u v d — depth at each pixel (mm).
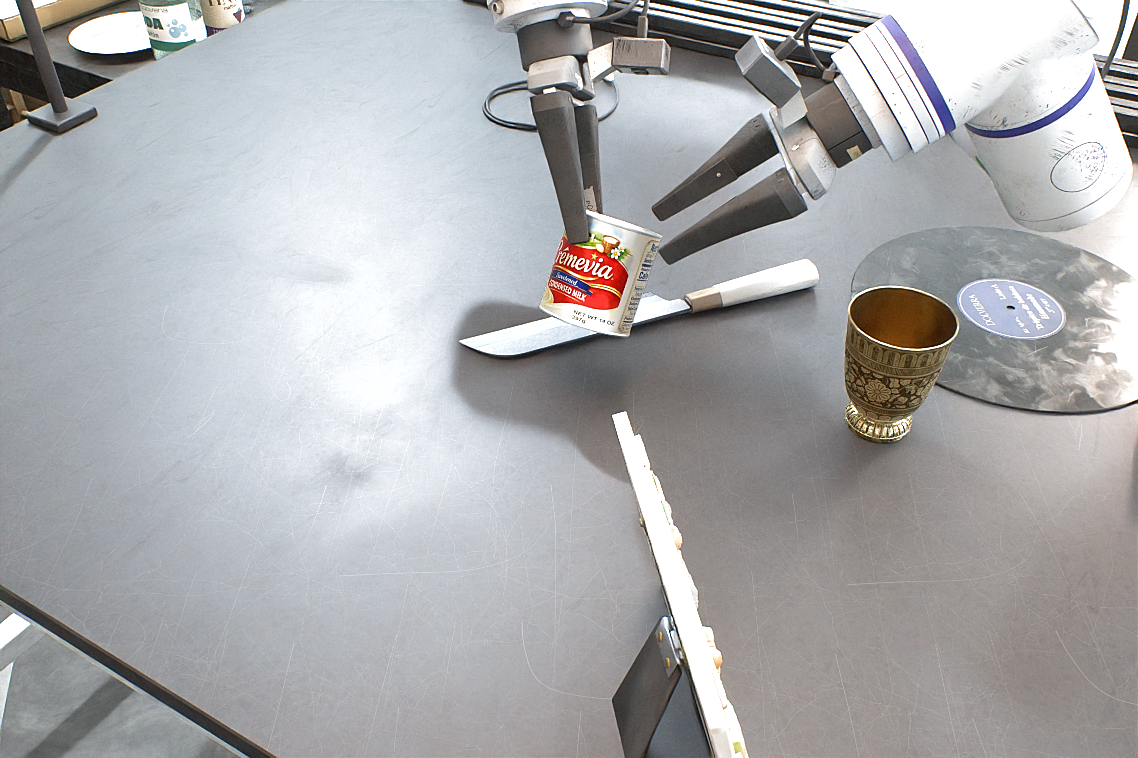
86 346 963
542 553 770
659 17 1480
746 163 865
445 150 1255
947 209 1145
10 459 849
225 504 809
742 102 1353
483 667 694
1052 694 677
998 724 660
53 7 1901
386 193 1177
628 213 1141
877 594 740
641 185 1188
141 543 779
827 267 1058
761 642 709
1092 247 1085
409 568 760
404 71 1432
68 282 1044
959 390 907
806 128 794
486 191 1179
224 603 736
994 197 1164
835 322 987
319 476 832
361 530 788
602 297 847
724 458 846
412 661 698
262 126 1306
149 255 1081
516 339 960
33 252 1086
